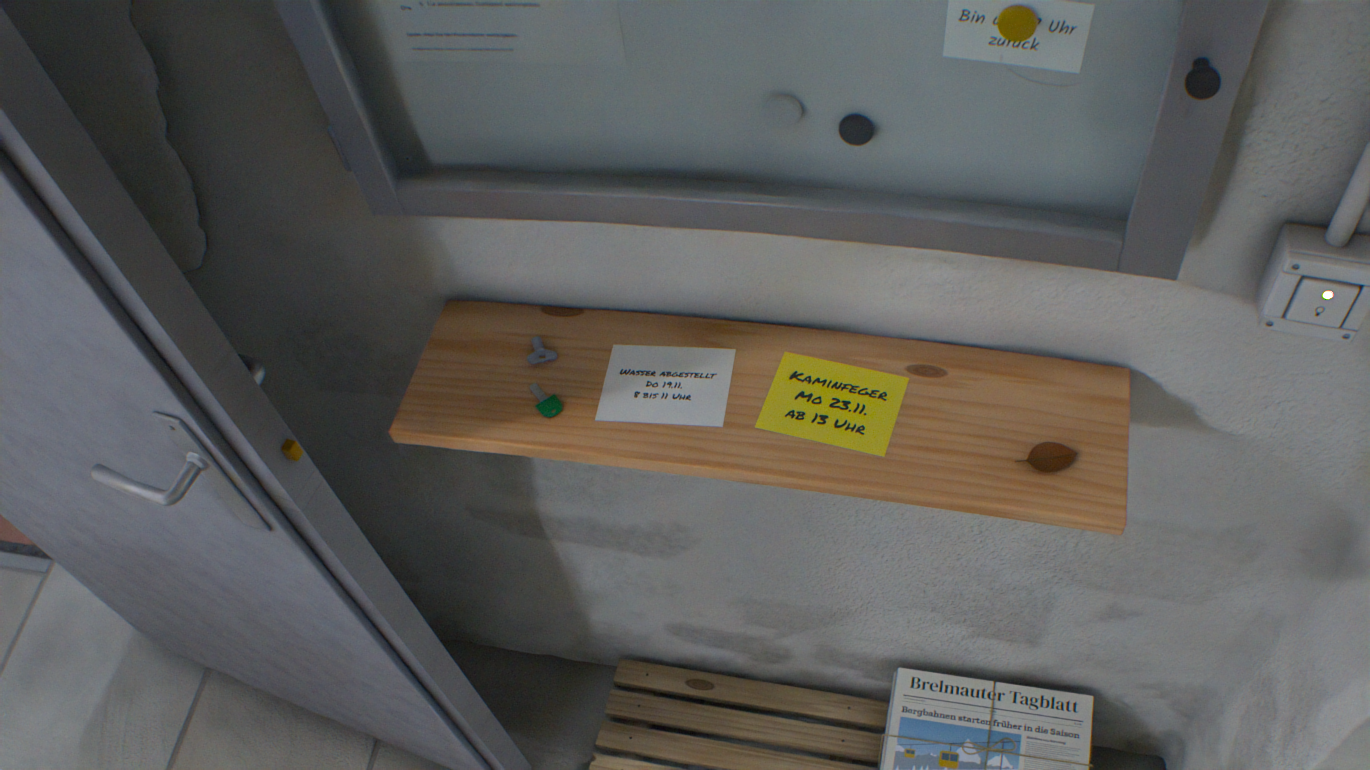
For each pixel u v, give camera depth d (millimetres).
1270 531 1204
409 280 1171
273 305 1269
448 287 1174
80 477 1314
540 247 1079
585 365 1108
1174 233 791
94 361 946
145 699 2169
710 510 1486
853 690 1913
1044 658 1639
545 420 1083
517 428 1084
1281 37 676
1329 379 961
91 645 2250
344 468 1606
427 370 1137
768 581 1620
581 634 1971
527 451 1080
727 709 1924
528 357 1111
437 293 1184
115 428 1089
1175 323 956
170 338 870
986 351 1048
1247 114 739
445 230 1090
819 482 1009
